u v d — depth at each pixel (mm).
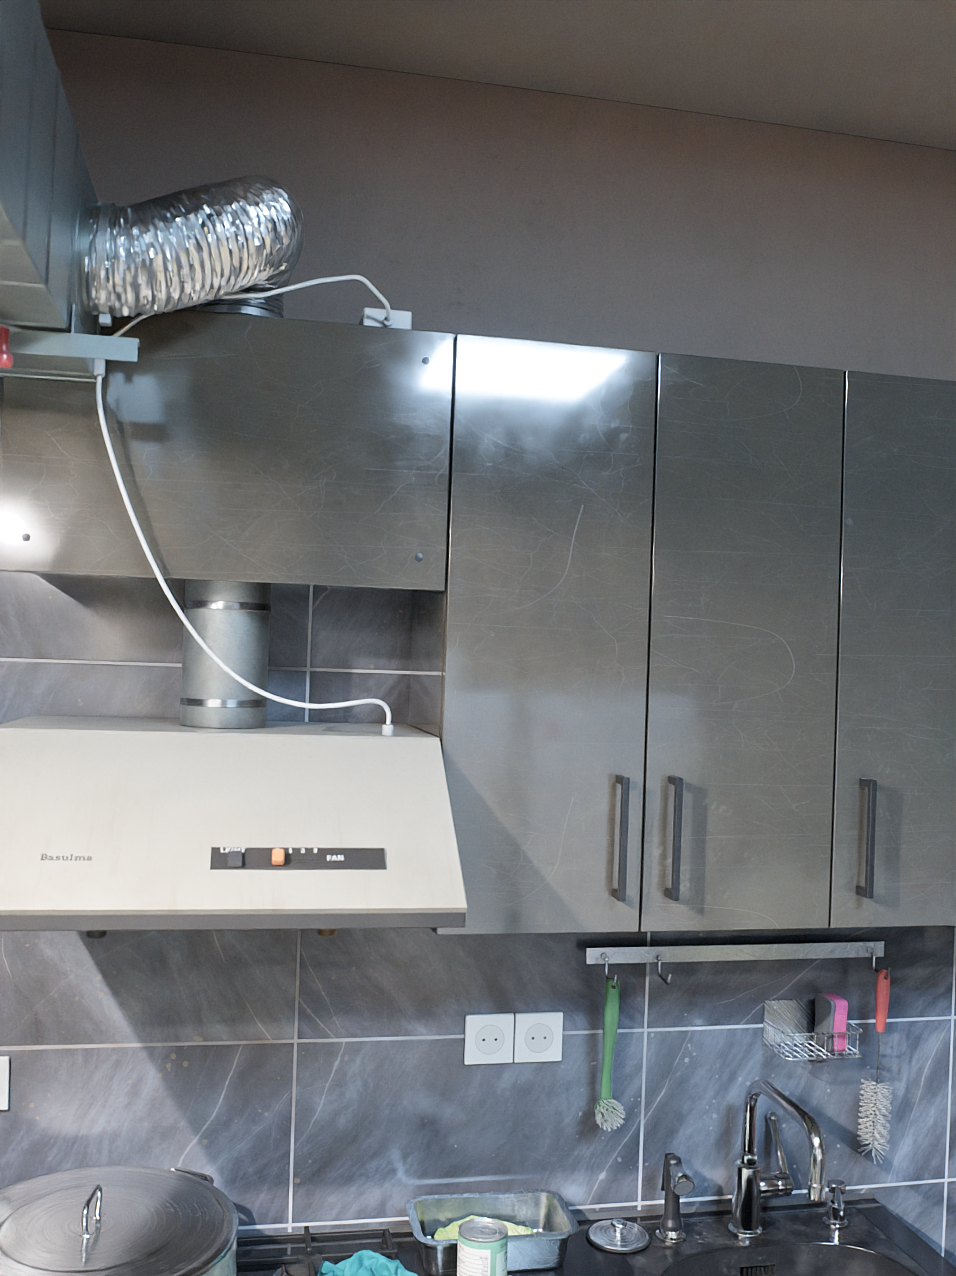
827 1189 2058
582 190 1998
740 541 1684
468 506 1603
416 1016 1912
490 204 1965
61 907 1277
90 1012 1809
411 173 1938
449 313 1948
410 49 1863
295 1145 1870
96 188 1835
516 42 1831
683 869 1660
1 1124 1780
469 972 1931
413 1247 1844
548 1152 1954
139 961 1825
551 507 1627
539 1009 1954
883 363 2109
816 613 1706
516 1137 1943
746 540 1685
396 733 1660
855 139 2105
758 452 1691
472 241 1958
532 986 1952
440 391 1597
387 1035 1902
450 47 1853
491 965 1939
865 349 2102
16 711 1793
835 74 1890
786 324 2071
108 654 1822
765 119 2058
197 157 1868
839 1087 2064
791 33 1772
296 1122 1871
